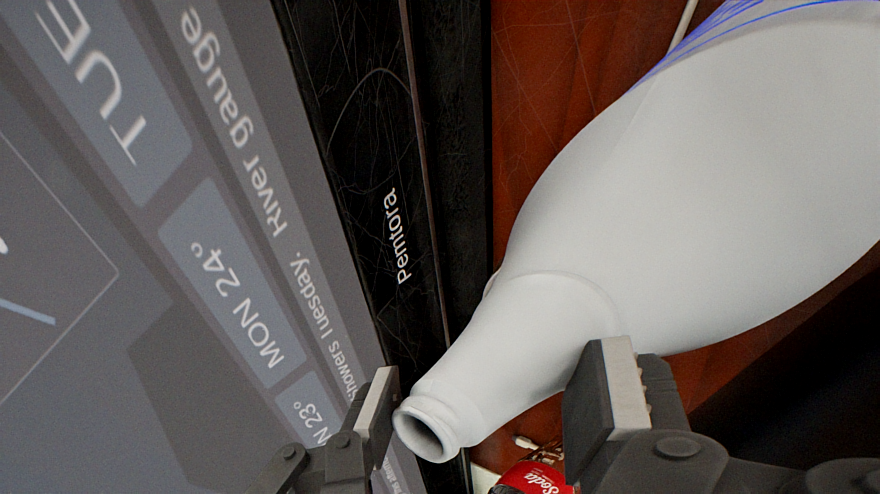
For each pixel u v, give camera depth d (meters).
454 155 0.194
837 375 0.093
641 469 0.050
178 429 0.299
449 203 0.216
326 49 0.155
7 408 0.252
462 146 0.187
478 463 0.451
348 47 0.156
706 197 0.063
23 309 0.208
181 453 0.319
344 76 0.163
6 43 0.139
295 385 0.291
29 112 0.153
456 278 0.253
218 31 0.148
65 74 0.148
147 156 0.171
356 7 0.148
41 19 0.137
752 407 0.102
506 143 0.178
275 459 0.096
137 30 0.143
